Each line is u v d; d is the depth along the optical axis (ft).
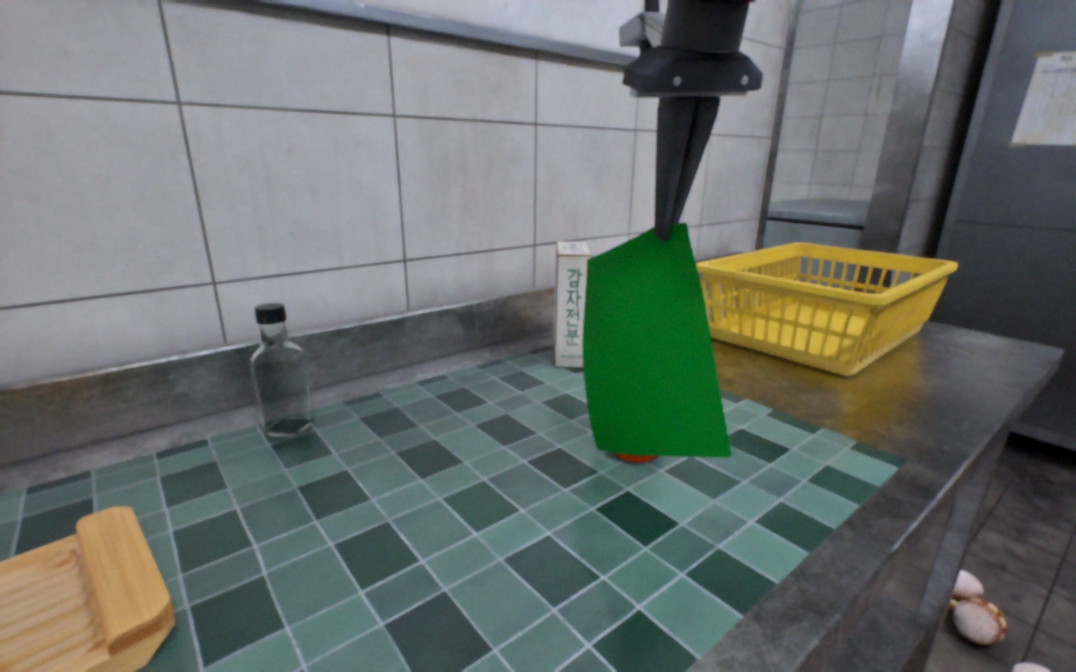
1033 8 6.085
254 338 2.171
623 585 1.285
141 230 1.907
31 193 1.704
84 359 1.901
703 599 1.247
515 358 2.707
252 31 1.960
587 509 1.559
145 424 1.961
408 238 2.568
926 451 1.898
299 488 1.639
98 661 1.010
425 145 2.499
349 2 2.091
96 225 1.825
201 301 2.085
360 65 2.226
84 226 1.806
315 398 2.244
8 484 1.643
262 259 2.184
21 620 1.123
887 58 9.650
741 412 2.165
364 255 2.452
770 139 4.363
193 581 1.280
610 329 1.712
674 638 1.145
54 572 1.252
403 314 2.522
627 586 1.282
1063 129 6.089
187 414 2.041
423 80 2.411
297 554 1.370
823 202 9.643
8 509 1.526
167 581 1.279
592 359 1.789
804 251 3.686
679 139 1.331
